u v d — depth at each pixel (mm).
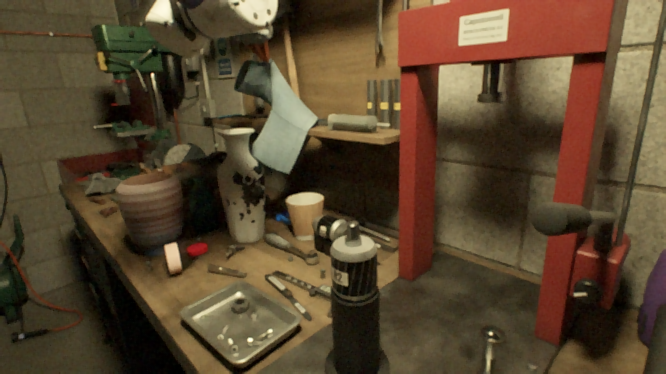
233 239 960
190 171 1122
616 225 618
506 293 668
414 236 693
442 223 878
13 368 1738
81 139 2379
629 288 625
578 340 560
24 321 2095
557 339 530
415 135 634
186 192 1110
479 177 781
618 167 599
